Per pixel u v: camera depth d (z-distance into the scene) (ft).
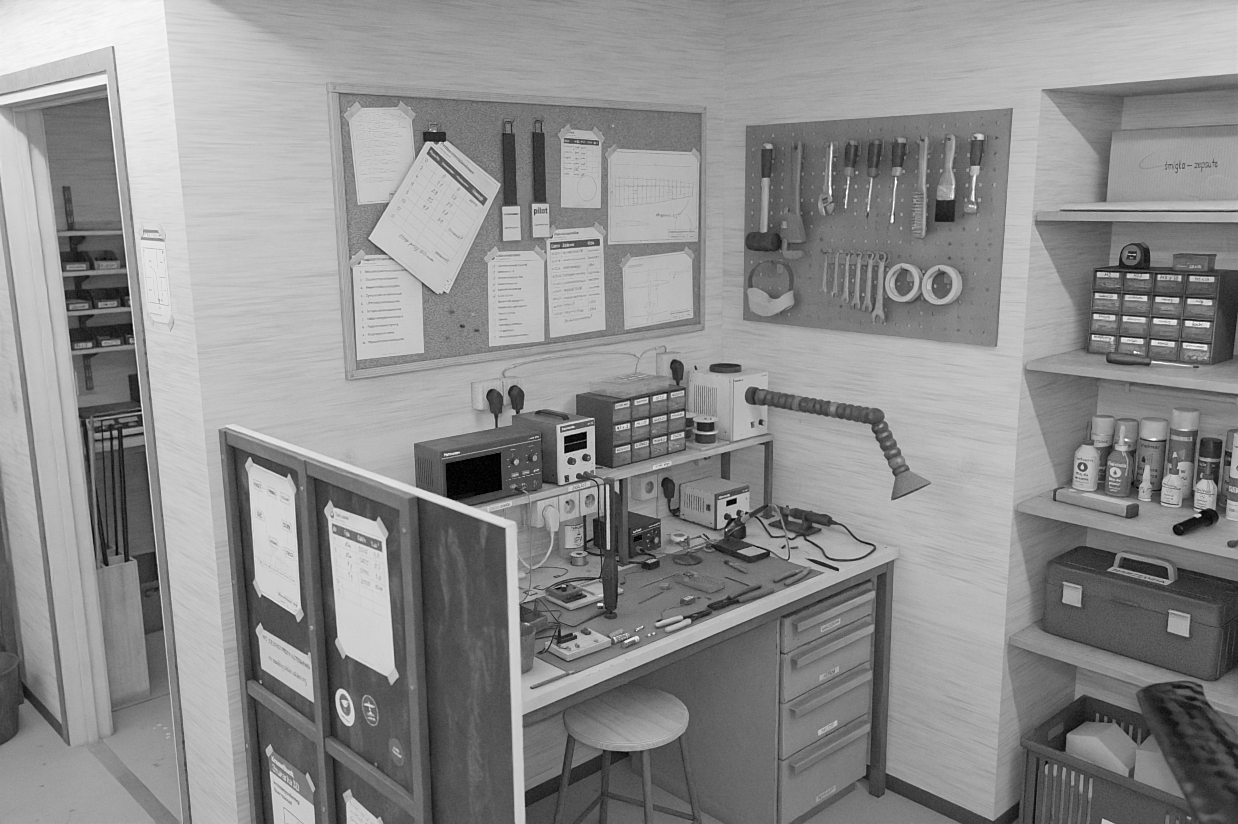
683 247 10.990
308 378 8.423
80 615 11.712
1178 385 8.313
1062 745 10.478
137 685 12.973
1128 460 9.509
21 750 11.891
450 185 8.955
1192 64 7.929
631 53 10.204
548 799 10.772
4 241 10.898
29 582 12.257
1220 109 9.229
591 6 9.801
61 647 11.669
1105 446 9.974
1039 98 8.771
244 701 8.200
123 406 14.727
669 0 10.437
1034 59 8.756
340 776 7.314
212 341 7.869
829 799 10.592
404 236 8.727
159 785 11.140
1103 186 9.761
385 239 8.614
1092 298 9.443
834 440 10.753
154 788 11.087
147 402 8.639
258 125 7.876
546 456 9.284
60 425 11.300
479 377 9.535
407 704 6.493
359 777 7.106
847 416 9.913
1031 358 9.307
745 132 11.009
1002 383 9.357
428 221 8.860
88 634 11.836
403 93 8.565
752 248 10.875
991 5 8.952
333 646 7.111
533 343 9.840
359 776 7.104
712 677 10.139
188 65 7.489
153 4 7.448
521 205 9.528
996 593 9.697
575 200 9.933
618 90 10.159
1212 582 9.128
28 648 12.727
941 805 10.451
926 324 9.767
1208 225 9.422
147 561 16.023
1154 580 9.177
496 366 9.645
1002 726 9.932
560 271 9.931
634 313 10.648
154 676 13.623
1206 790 4.800
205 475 8.034
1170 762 5.045
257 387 8.151
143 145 7.958
